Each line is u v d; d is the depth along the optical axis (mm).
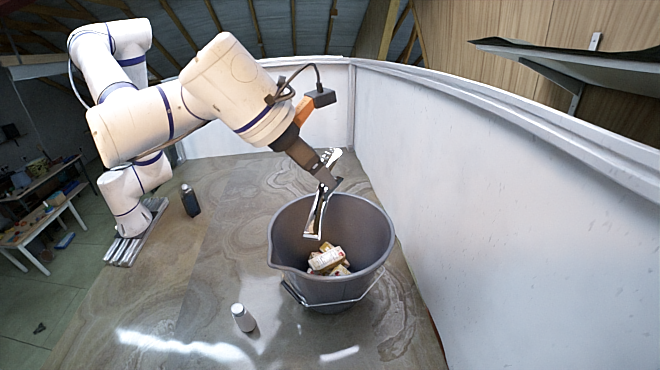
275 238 567
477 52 1027
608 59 197
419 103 621
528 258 267
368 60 911
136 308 563
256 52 3766
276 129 325
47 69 1299
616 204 132
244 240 884
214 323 574
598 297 142
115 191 694
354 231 705
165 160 884
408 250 777
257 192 1172
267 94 293
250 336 552
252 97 280
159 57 3127
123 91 254
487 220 378
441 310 537
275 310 633
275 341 545
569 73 403
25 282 1166
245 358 493
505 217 327
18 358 678
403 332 557
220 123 1454
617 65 186
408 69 567
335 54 4110
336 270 622
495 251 352
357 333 567
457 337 441
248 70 264
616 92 367
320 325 593
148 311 565
